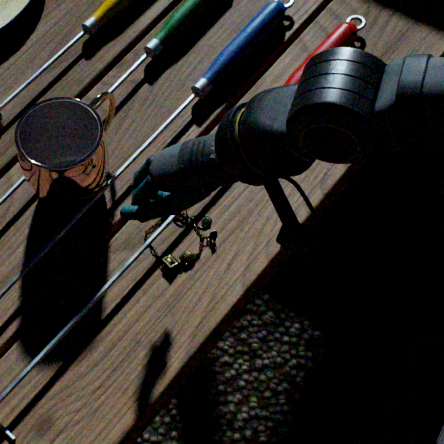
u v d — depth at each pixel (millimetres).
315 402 1392
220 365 1457
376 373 1401
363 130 481
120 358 704
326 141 494
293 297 1502
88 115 764
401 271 1493
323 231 1564
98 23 902
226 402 1419
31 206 807
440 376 950
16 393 703
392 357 1411
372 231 1546
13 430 686
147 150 819
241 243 744
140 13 922
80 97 880
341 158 504
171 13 915
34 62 910
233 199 770
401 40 837
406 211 1556
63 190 737
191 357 695
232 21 893
